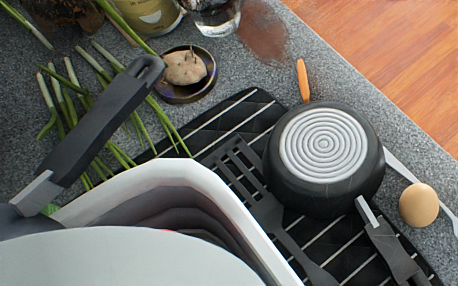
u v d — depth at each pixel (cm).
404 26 169.4
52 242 19.9
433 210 42.1
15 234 29.9
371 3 173.5
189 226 40.8
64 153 34.1
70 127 48.6
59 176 33.1
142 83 38.1
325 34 167.3
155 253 22.7
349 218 45.5
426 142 49.6
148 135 48.6
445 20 170.8
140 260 22.3
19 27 55.0
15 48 53.7
